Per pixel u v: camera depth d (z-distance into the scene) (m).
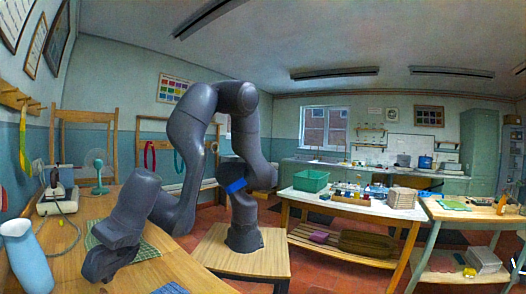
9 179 0.205
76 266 0.258
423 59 1.539
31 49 0.269
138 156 1.909
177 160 2.475
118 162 1.741
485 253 0.590
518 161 1.005
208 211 2.821
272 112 4.563
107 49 1.439
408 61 1.720
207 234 0.774
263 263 0.591
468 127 1.710
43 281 0.120
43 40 0.357
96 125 1.484
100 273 0.198
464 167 1.795
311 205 1.437
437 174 1.949
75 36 1.035
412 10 0.875
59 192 0.458
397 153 2.834
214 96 0.452
